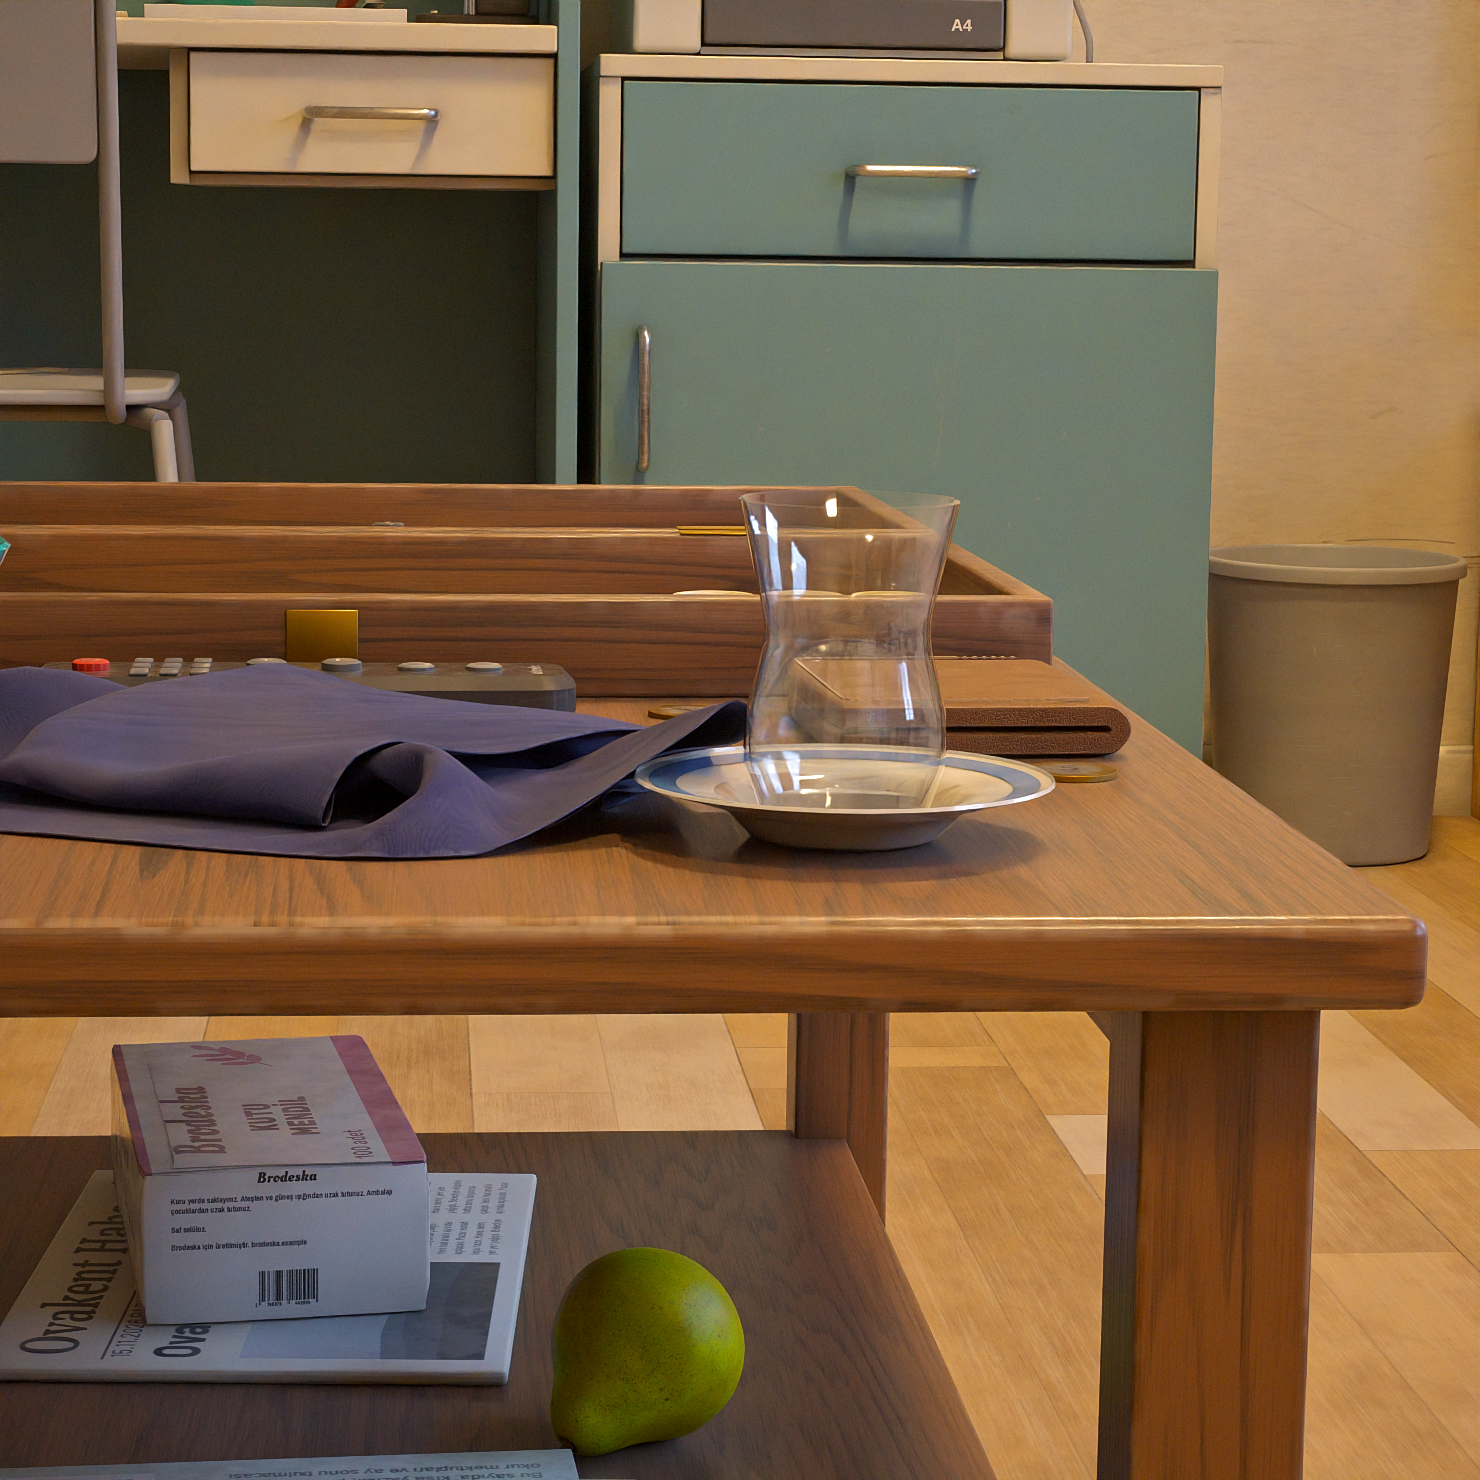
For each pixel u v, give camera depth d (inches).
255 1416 51.34
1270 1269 34.98
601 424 116.19
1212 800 40.11
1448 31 137.82
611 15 130.70
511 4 119.36
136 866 35.19
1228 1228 34.88
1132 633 118.74
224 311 134.06
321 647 47.24
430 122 113.60
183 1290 54.57
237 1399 52.06
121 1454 49.71
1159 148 117.17
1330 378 139.40
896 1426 51.31
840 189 116.46
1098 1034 103.09
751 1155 65.91
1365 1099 95.93
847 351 116.54
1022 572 118.11
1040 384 117.25
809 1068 66.94
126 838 36.43
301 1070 60.82
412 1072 97.39
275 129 113.21
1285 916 33.62
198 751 39.10
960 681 44.59
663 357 116.04
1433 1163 89.52
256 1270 54.75
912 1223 83.54
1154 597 118.63
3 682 41.94
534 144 113.99
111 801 37.79
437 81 113.43
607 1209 62.22
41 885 34.15
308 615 47.16
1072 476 117.79
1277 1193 34.87
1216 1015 34.55
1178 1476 35.21
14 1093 94.48
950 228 116.96
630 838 37.15
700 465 116.66
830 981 33.16
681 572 57.07
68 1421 51.02
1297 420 139.53
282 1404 51.87
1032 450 117.55
